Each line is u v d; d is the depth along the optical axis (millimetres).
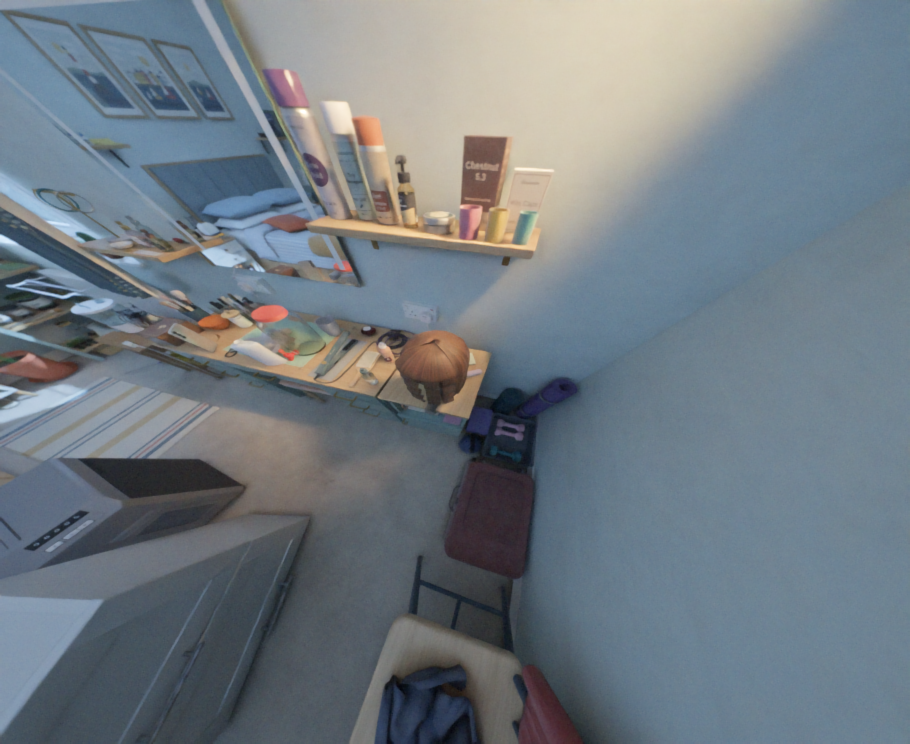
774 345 378
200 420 1418
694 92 279
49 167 647
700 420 451
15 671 374
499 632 855
